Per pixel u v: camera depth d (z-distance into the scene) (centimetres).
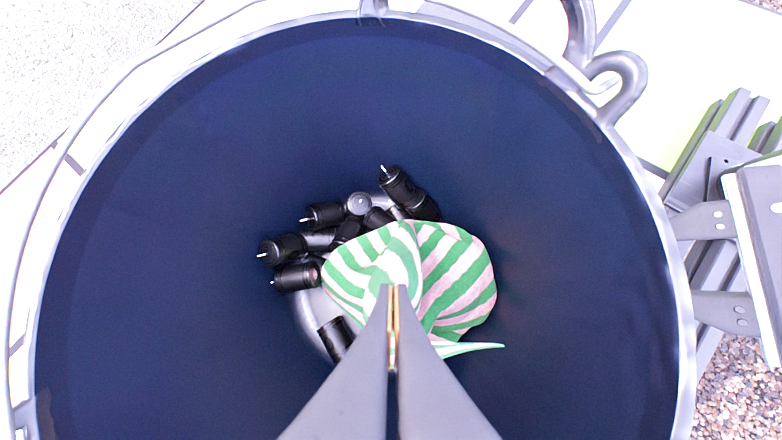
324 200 39.5
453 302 26.0
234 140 24.7
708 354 29.5
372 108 26.5
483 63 18.6
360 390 6.1
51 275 16.2
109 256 19.2
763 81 40.9
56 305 16.2
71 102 65.5
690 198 33.3
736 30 43.5
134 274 20.6
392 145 31.1
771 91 40.4
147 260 21.5
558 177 19.0
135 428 17.1
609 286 16.2
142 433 17.2
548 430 16.5
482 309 28.3
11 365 41.2
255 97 23.0
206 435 19.7
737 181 17.6
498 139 22.3
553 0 48.6
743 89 36.7
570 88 15.5
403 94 24.3
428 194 37.3
